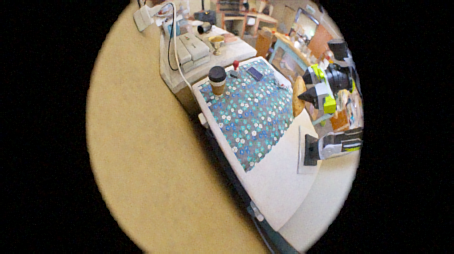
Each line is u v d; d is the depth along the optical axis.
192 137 0.374
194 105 0.553
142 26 0.070
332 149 0.110
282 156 0.271
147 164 0.067
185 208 0.081
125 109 0.054
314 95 0.103
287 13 1.085
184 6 0.866
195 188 0.149
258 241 0.157
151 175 0.064
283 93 0.365
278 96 0.356
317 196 0.132
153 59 0.202
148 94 0.128
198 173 0.216
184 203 0.088
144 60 0.128
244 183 0.246
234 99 0.340
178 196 0.087
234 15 1.321
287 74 1.375
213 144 1.107
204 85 0.360
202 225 0.079
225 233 0.100
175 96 0.392
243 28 1.795
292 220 0.155
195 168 0.217
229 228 0.130
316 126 1.224
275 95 0.357
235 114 0.319
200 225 0.076
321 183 0.162
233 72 0.352
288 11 0.970
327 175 0.148
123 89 0.052
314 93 0.104
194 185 0.153
